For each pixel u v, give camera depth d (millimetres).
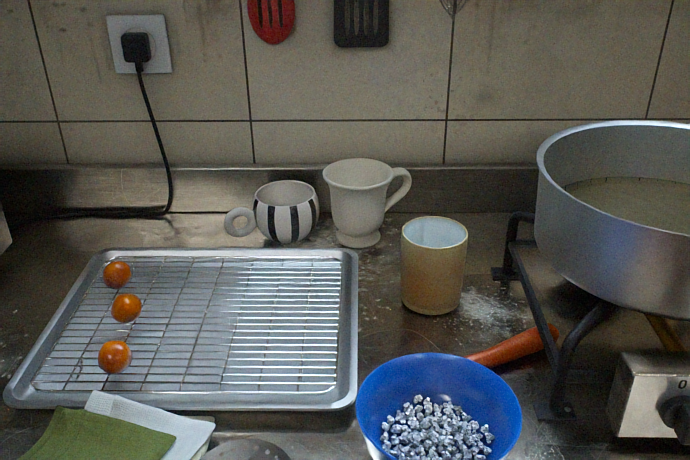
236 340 785
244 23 939
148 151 1044
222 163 1051
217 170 1033
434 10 924
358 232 952
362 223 941
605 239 616
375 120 1008
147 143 1037
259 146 1035
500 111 996
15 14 941
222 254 932
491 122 1005
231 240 994
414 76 972
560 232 666
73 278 910
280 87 985
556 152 770
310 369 740
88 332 802
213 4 927
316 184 1042
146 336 765
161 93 995
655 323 722
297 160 1045
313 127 1016
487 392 643
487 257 943
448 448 614
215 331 773
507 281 890
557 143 765
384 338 790
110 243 991
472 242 980
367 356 762
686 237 571
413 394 670
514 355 738
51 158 1054
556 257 683
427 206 1057
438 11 924
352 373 708
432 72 968
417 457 600
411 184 1037
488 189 1039
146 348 775
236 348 773
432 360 663
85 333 801
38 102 1007
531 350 746
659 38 936
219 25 941
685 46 940
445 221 836
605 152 814
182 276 873
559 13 922
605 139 805
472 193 1043
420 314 830
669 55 947
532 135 1014
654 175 824
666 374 595
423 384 671
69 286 894
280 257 915
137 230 1024
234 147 1037
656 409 614
